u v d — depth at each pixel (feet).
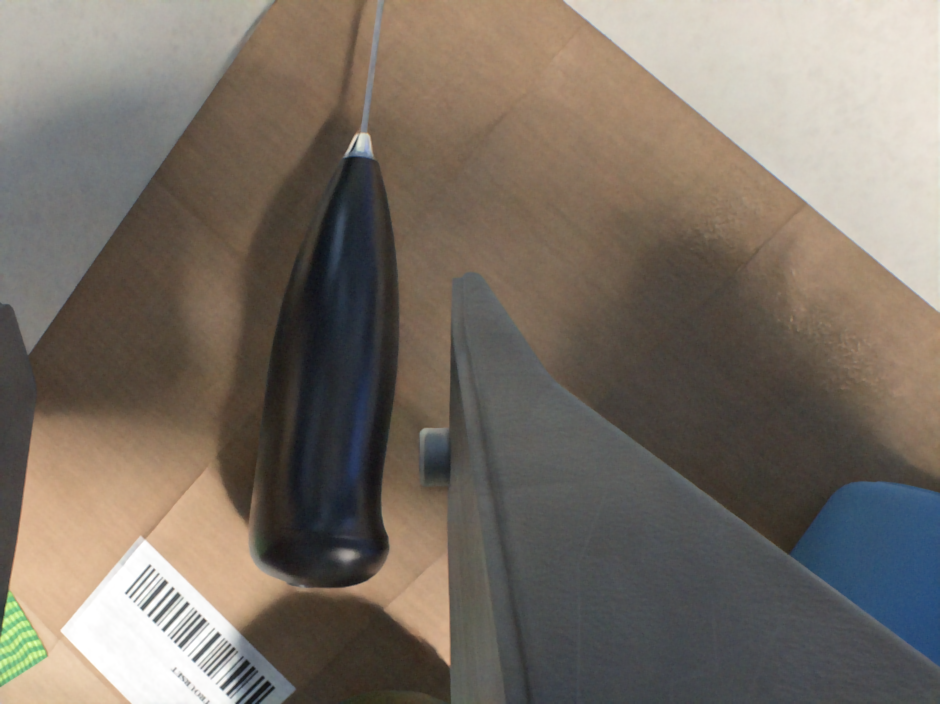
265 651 0.894
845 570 0.587
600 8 0.698
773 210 0.675
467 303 0.244
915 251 0.662
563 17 0.696
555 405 0.183
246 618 0.893
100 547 0.934
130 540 0.920
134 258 0.856
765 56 0.669
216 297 0.837
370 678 0.861
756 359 0.699
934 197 0.652
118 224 0.869
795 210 0.671
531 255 0.738
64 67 0.856
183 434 0.876
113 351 0.884
